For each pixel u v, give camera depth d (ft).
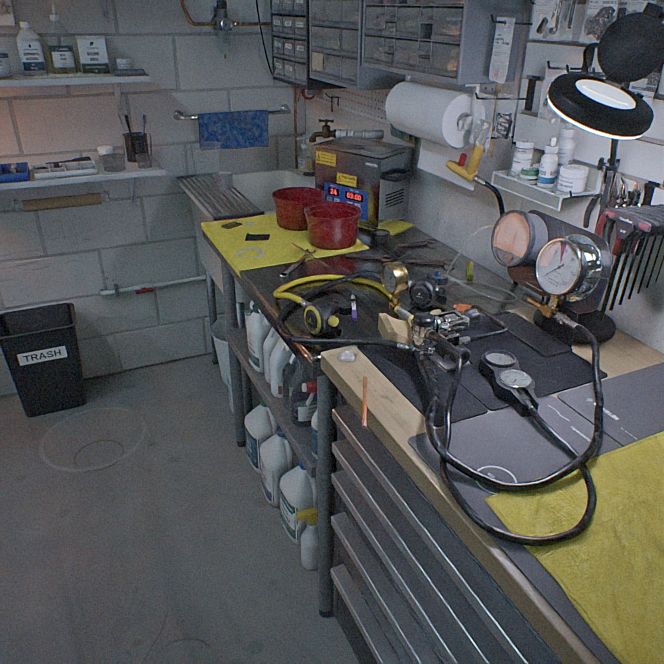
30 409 8.170
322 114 8.186
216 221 6.478
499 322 4.117
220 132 8.035
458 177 5.254
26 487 7.069
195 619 5.581
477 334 4.167
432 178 6.080
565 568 2.433
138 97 7.710
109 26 7.240
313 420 4.815
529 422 3.293
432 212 6.197
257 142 8.307
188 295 9.196
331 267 5.401
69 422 8.163
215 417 8.293
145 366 9.426
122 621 5.557
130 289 8.662
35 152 7.495
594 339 3.632
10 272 7.987
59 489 7.045
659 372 3.757
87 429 8.034
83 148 7.700
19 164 7.236
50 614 5.614
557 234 3.987
